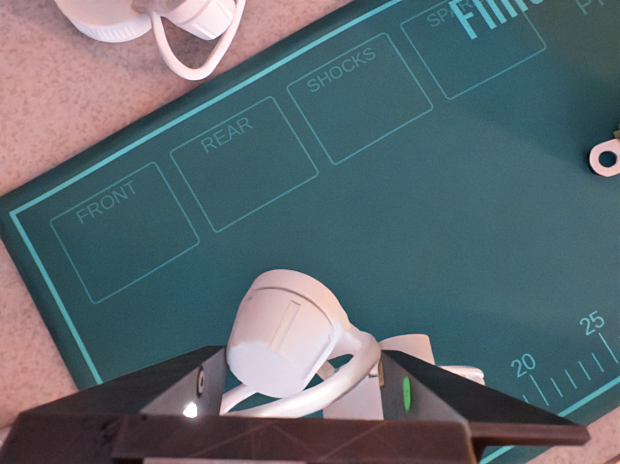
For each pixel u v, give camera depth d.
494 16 0.333
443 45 0.331
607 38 0.332
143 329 0.310
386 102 0.326
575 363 0.310
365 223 0.318
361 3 0.333
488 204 0.320
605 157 0.324
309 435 0.075
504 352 0.310
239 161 0.321
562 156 0.324
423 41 0.331
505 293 0.314
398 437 0.075
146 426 0.076
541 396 0.308
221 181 0.320
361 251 0.316
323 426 0.076
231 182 0.320
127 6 0.315
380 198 0.320
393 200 0.320
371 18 0.332
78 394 0.096
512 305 0.313
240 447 0.073
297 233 0.317
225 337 0.310
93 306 0.311
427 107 0.326
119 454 0.072
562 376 0.309
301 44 0.330
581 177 0.322
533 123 0.326
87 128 0.326
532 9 0.334
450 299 0.313
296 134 0.324
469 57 0.330
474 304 0.313
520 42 0.331
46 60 0.330
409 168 0.322
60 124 0.326
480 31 0.332
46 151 0.324
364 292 0.313
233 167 0.321
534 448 0.304
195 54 0.331
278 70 0.328
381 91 0.327
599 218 0.320
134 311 0.311
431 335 0.311
